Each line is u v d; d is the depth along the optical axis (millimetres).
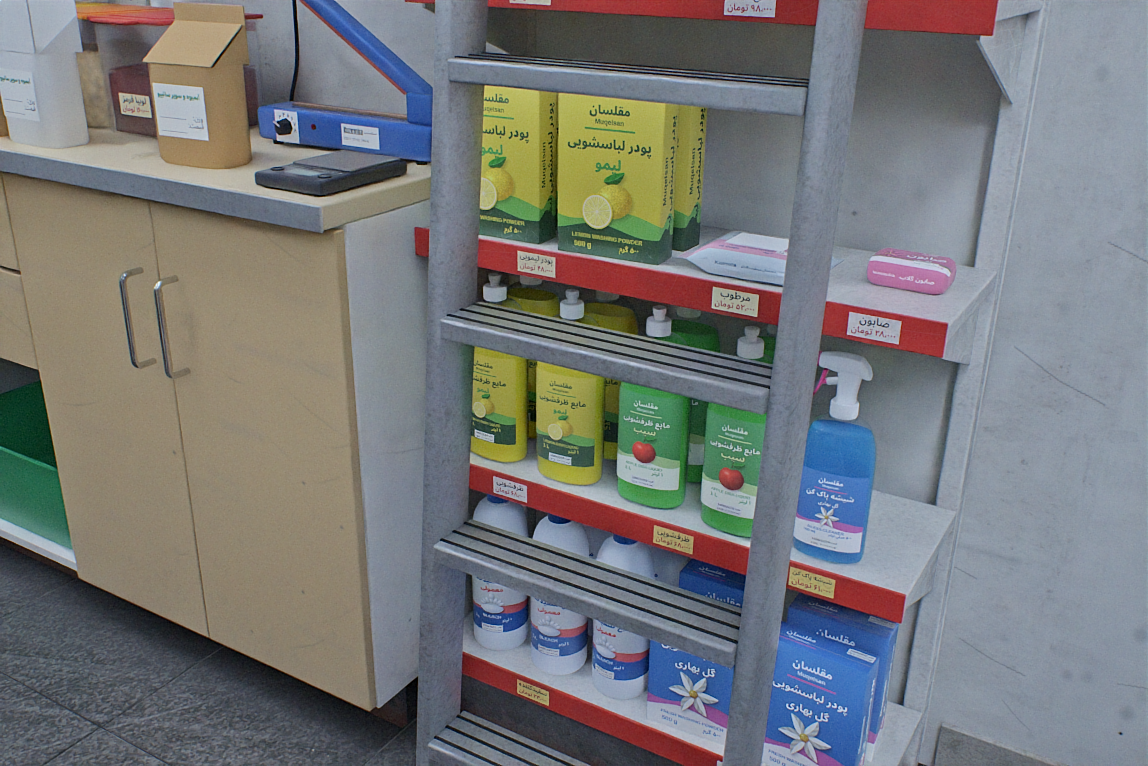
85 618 1976
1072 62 1249
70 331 1717
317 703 1770
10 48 1585
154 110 1518
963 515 1497
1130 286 1294
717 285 1245
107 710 1746
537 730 1656
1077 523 1419
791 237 914
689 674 1487
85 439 1795
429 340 1142
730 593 1508
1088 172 1278
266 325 1472
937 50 1303
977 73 1288
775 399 955
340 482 1499
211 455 1631
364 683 1619
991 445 1445
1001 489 1457
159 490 1732
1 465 2047
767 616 1026
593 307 1525
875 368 1475
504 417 1521
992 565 1499
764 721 1097
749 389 961
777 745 1448
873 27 1065
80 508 1874
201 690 1795
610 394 1522
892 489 1520
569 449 1471
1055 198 1305
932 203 1364
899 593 1255
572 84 981
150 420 1683
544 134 1348
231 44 1463
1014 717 1557
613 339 1072
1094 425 1368
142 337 1625
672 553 1606
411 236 1477
